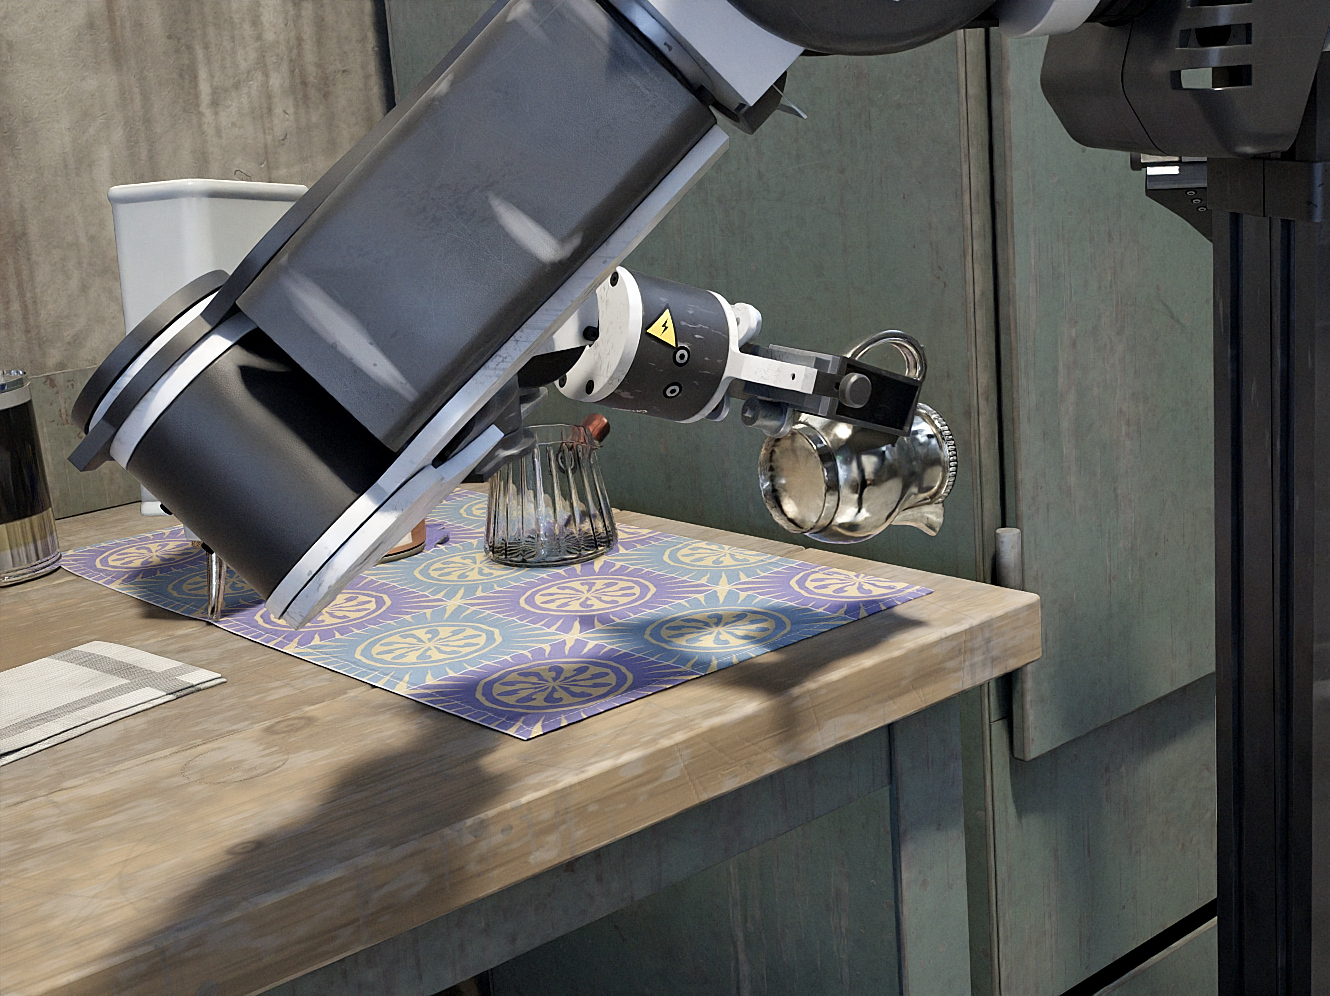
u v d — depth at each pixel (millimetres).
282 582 471
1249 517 547
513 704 795
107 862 665
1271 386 524
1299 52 453
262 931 626
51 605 1019
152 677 865
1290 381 523
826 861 1156
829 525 789
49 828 701
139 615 985
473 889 685
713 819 815
